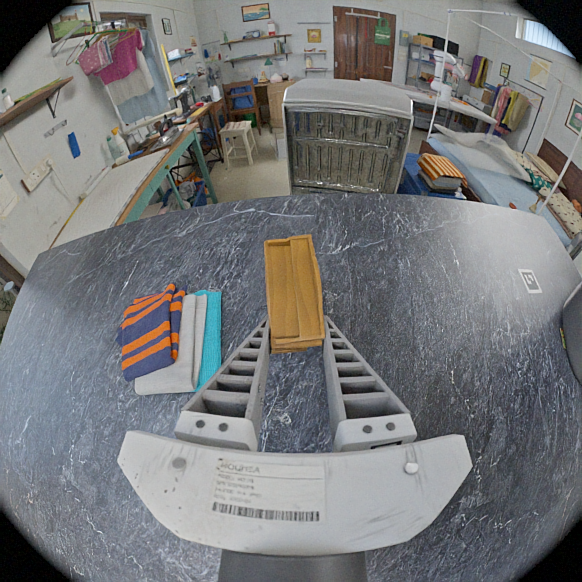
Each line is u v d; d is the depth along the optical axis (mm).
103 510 159
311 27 1830
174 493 51
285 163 2274
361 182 1391
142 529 156
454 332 298
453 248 386
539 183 1217
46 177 614
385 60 2214
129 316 333
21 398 237
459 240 397
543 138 1293
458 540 126
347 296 344
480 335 290
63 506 134
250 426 89
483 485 168
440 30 1442
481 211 451
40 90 278
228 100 2540
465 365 269
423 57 1892
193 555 145
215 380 114
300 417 258
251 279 370
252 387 109
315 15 1637
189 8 1213
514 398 225
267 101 2905
